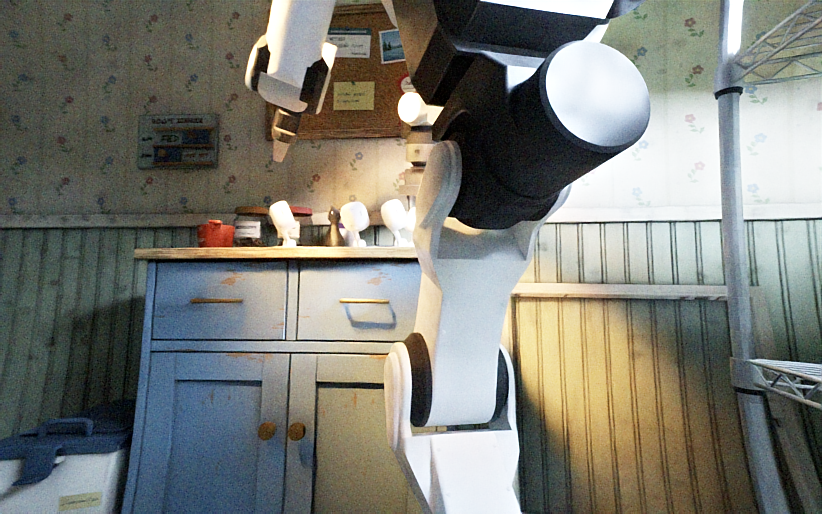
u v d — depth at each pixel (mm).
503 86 486
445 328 699
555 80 436
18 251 1559
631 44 1375
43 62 1621
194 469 1003
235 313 1014
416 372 724
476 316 704
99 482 1022
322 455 971
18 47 1634
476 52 588
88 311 1511
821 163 1285
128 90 1577
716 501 1235
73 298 1523
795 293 1254
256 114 1511
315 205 1456
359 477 957
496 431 744
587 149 431
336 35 1489
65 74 1609
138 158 1535
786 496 1153
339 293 988
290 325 998
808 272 1255
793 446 1165
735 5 807
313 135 1462
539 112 437
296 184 1471
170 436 1013
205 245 1160
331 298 989
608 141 433
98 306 1512
